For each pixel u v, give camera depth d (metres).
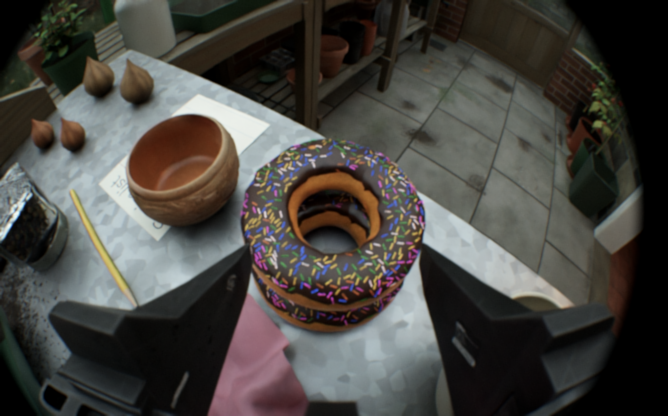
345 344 0.184
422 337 0.185
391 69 1.586
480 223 1.243
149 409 0.055
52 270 0.200
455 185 1.350
